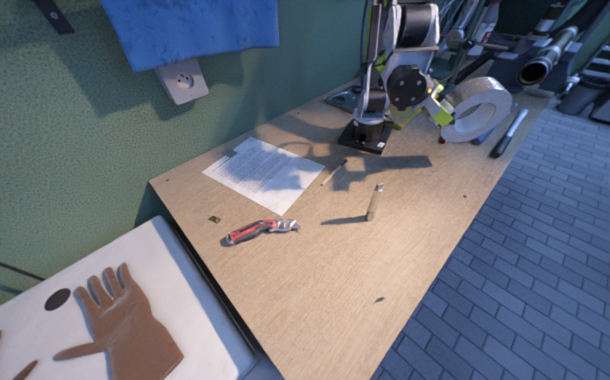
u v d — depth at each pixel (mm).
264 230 477
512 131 684
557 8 927
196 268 506
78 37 392
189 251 597
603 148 1987
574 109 2325
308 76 817
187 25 413
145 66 405
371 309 373
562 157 1928
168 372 373
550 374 983
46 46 373
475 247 1399
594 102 2526
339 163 626
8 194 436
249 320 369
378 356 330
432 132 709
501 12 1478
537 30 998
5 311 450
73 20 378
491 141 667
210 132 664
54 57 385
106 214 583
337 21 774
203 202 547
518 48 1023
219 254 451
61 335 417
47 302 457
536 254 1353
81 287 467
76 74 414
